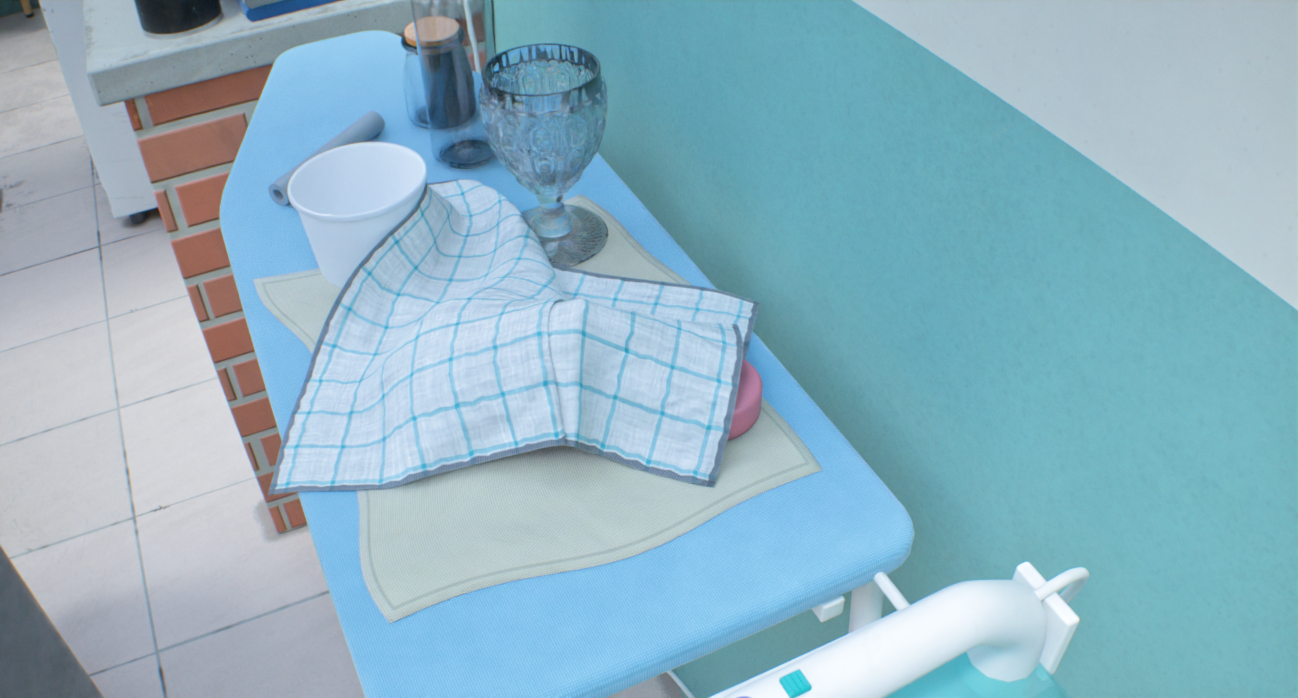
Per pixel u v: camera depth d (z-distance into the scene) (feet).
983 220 1.946
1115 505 1.838
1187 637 1.753
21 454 6.025
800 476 2.202
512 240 2.703
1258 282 1.418
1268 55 1.289
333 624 5.210
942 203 2.044
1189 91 1.427
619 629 1.921
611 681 1.860
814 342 2.704
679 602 1.968
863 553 2.056
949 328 2.151
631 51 3.196
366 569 2.008
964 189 1.969
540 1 3.811
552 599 1.969
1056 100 1.677
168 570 5.425
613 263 2.745
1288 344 1.400
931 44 1.921
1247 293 1.442
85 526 5.628
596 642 1.900
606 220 2.891
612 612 1.949
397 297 2.587
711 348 2.265
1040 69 1.687
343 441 2.256
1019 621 1.493
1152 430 1.701
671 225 3.330
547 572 2.012
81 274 7.378
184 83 3.928
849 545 2.070
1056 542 2.028
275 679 4.958
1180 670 1.791
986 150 1.876
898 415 2.436
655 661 1.889
